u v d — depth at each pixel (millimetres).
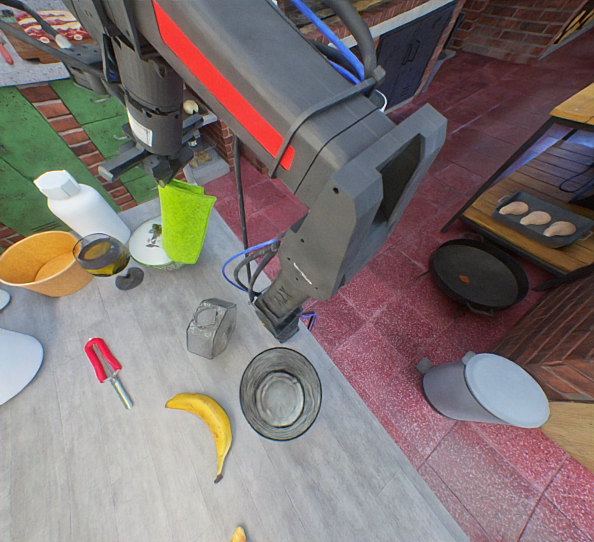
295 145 128
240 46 124
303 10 148
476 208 1680
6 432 442
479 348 1385
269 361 373
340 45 146
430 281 1611
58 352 507
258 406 445
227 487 393
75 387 472
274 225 1889
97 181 1640
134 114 260
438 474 1108
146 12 154
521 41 3076
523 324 1356
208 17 126
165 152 301
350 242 123
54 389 472
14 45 1198
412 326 1452
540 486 1105
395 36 2053
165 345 510
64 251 623
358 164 109
